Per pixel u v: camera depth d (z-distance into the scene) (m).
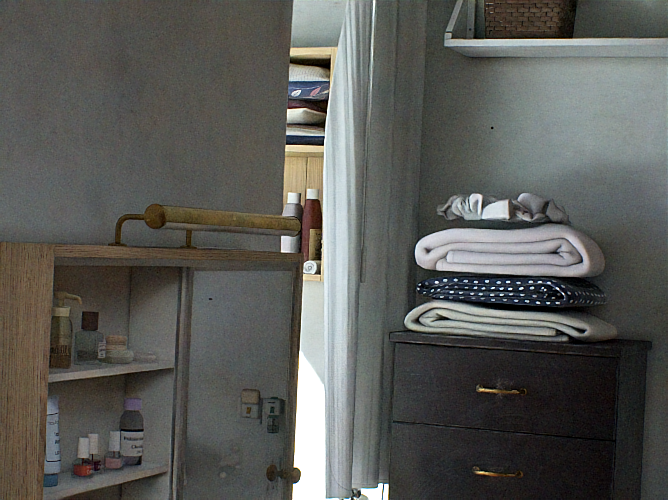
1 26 2.330
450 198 4.347
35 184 2.436
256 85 3.195
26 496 2.228
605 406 4.006
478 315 4.239
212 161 3.019
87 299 2.569
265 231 2.749
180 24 2.869
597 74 4.455
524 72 4.535
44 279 2.223
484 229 4.180
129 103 2.704
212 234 3.033
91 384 2.594
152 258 2.517
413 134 4.422
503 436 4.105
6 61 2.346
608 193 4.438
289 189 4.793
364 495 4.697
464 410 4.146
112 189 2.662
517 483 4.089
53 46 2.467
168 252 2.567
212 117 3.011
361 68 4.179
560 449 4.048
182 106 2.891
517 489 4.089
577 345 4.024
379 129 4.307
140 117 2.743
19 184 2.394
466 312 4.190
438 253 4.205
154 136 2.794
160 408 2.679
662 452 4.369
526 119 4.530
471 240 4.179
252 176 3.196
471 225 4.587
